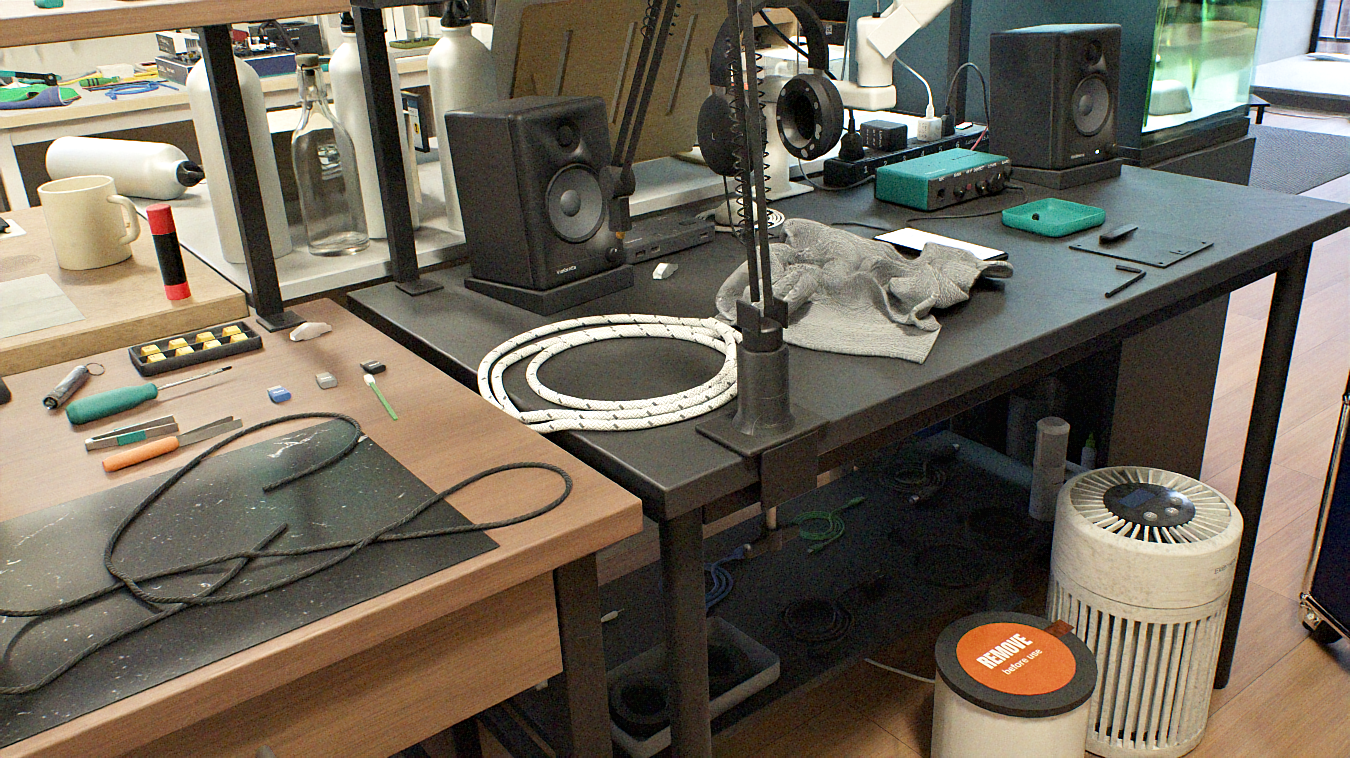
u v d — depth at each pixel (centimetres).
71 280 130.2
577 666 87.3
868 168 162.2
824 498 182.5
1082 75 152.6
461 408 98.3
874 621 152.0
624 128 99.2
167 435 95.8
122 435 94.1
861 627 150.9
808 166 169.8
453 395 100.9
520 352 107.4
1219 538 147.3
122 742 63.6
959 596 157.1
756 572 163.9
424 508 82.1
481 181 119.4
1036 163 158.2
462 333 114.9
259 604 72.0
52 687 65.2
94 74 293.2
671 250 135.6
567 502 82.5
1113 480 162.4
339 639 70.2
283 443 93.2
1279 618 189.3
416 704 78.0
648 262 133.8
